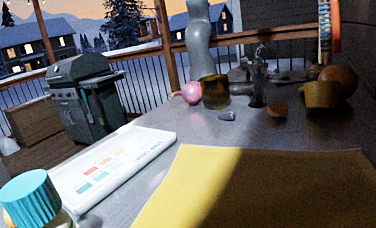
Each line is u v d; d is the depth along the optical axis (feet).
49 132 10.612
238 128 1.387
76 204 0.915
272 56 14.431
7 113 9.523
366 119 1.168
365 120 1.160
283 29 5.162
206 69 4.096
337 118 1.258
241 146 1.170
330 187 0.743
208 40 3.914
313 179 0.803
